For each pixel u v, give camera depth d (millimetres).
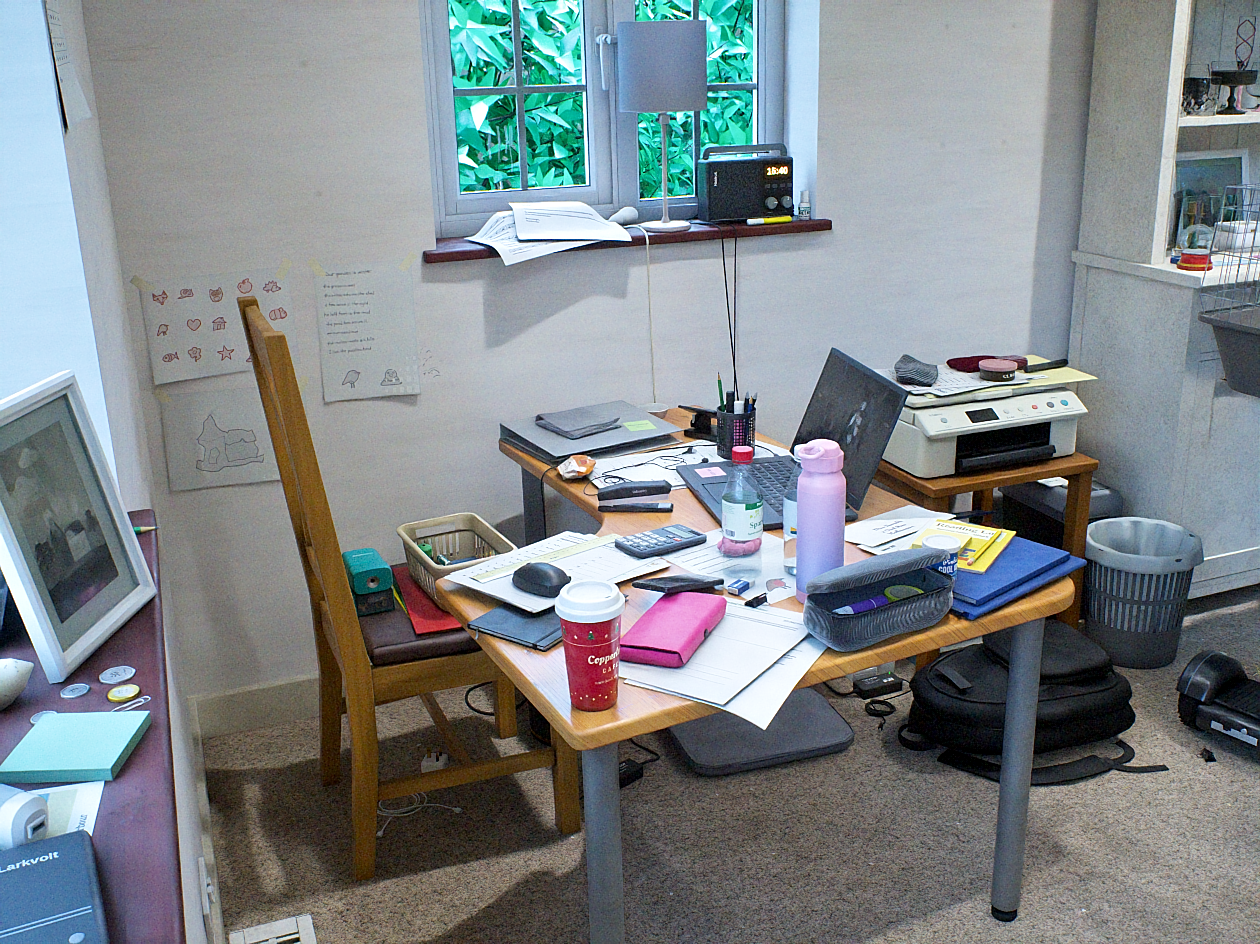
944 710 2620
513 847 2416
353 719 2227
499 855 2393
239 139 2513
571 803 2433
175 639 2535
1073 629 2807
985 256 3252
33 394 987
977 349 3327
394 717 2903
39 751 846
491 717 2893
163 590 2237
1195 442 3118
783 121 3120
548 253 2726
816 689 2981
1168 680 2976
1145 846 2366
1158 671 3020
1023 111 3168
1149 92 3012
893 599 1823
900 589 1865
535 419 2753
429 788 2330
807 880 2298
